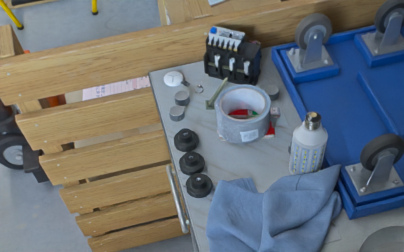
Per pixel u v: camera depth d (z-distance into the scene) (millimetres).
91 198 1442
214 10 1768
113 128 1204
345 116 969
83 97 1654
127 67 1048
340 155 920
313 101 994
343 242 834
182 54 1056
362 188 845
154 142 1291
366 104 983
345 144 933
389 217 856
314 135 813
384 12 966
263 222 816
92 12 2479
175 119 985
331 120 966
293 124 975
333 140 939
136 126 1219
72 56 988
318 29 964
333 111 978
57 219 1862
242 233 818
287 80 1001
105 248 1735
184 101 1003
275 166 921
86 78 1046
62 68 1007
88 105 1119
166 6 1817
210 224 837
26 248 1803
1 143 1847
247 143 936
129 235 1696
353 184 860
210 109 1000
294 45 1055
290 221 826
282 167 919
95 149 1259
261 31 1056
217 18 1008
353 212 835
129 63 1040
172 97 1026
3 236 1834
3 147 1860
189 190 882
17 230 1845
